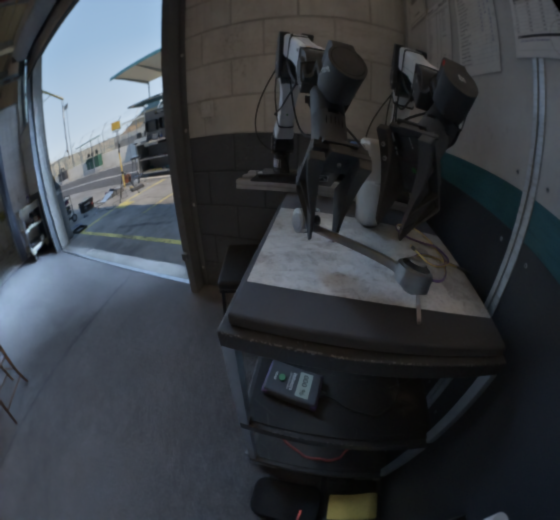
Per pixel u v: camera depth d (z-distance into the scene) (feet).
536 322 0.448
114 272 6.252
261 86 3.156
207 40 2.826
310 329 0.905
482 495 0.429
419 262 0.666
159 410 3.067
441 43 1.107
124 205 12.341
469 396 0.849
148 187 15.516
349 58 0.618
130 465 2.220
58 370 3.134
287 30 2.523
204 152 4.023
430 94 0.668
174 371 3.708
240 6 2.387
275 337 0.966
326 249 1.400
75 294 5.292
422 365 0.774
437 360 0.771
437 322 0.859
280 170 2.455
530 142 0.402
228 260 4.045
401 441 1.268
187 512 1.888
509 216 0.743
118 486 1.890
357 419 1.491
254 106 3.368
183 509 1.911
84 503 1.408
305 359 0.924
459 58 0.919
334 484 2.224
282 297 1.059
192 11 2.496
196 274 5.314
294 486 2.202
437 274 1.165
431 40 1.279
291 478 2.363
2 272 6.540
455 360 0.743
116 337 4.191
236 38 2.750
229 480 2.335
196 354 4.045
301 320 0.941
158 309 4.985
